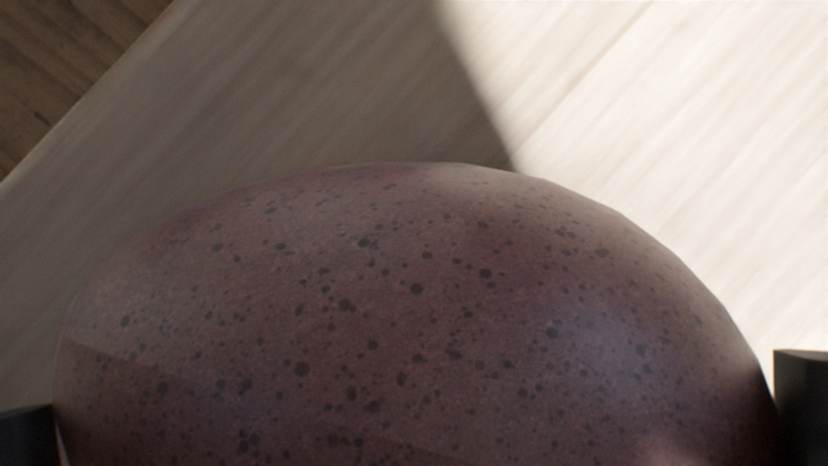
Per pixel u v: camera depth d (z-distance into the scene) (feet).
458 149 0.653
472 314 0.466
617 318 0.477
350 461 0.455
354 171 0.528
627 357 0.471
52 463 0.543
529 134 0.654
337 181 0.521
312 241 0.491
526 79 0.656
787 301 0.652
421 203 0.500
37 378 0.641
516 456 0.451
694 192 0.654
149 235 0.531
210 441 0.472
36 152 0.651
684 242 0.653
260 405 0.466
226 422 0.471
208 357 0.479
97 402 0.502
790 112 0.658
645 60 0.658
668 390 0.473
